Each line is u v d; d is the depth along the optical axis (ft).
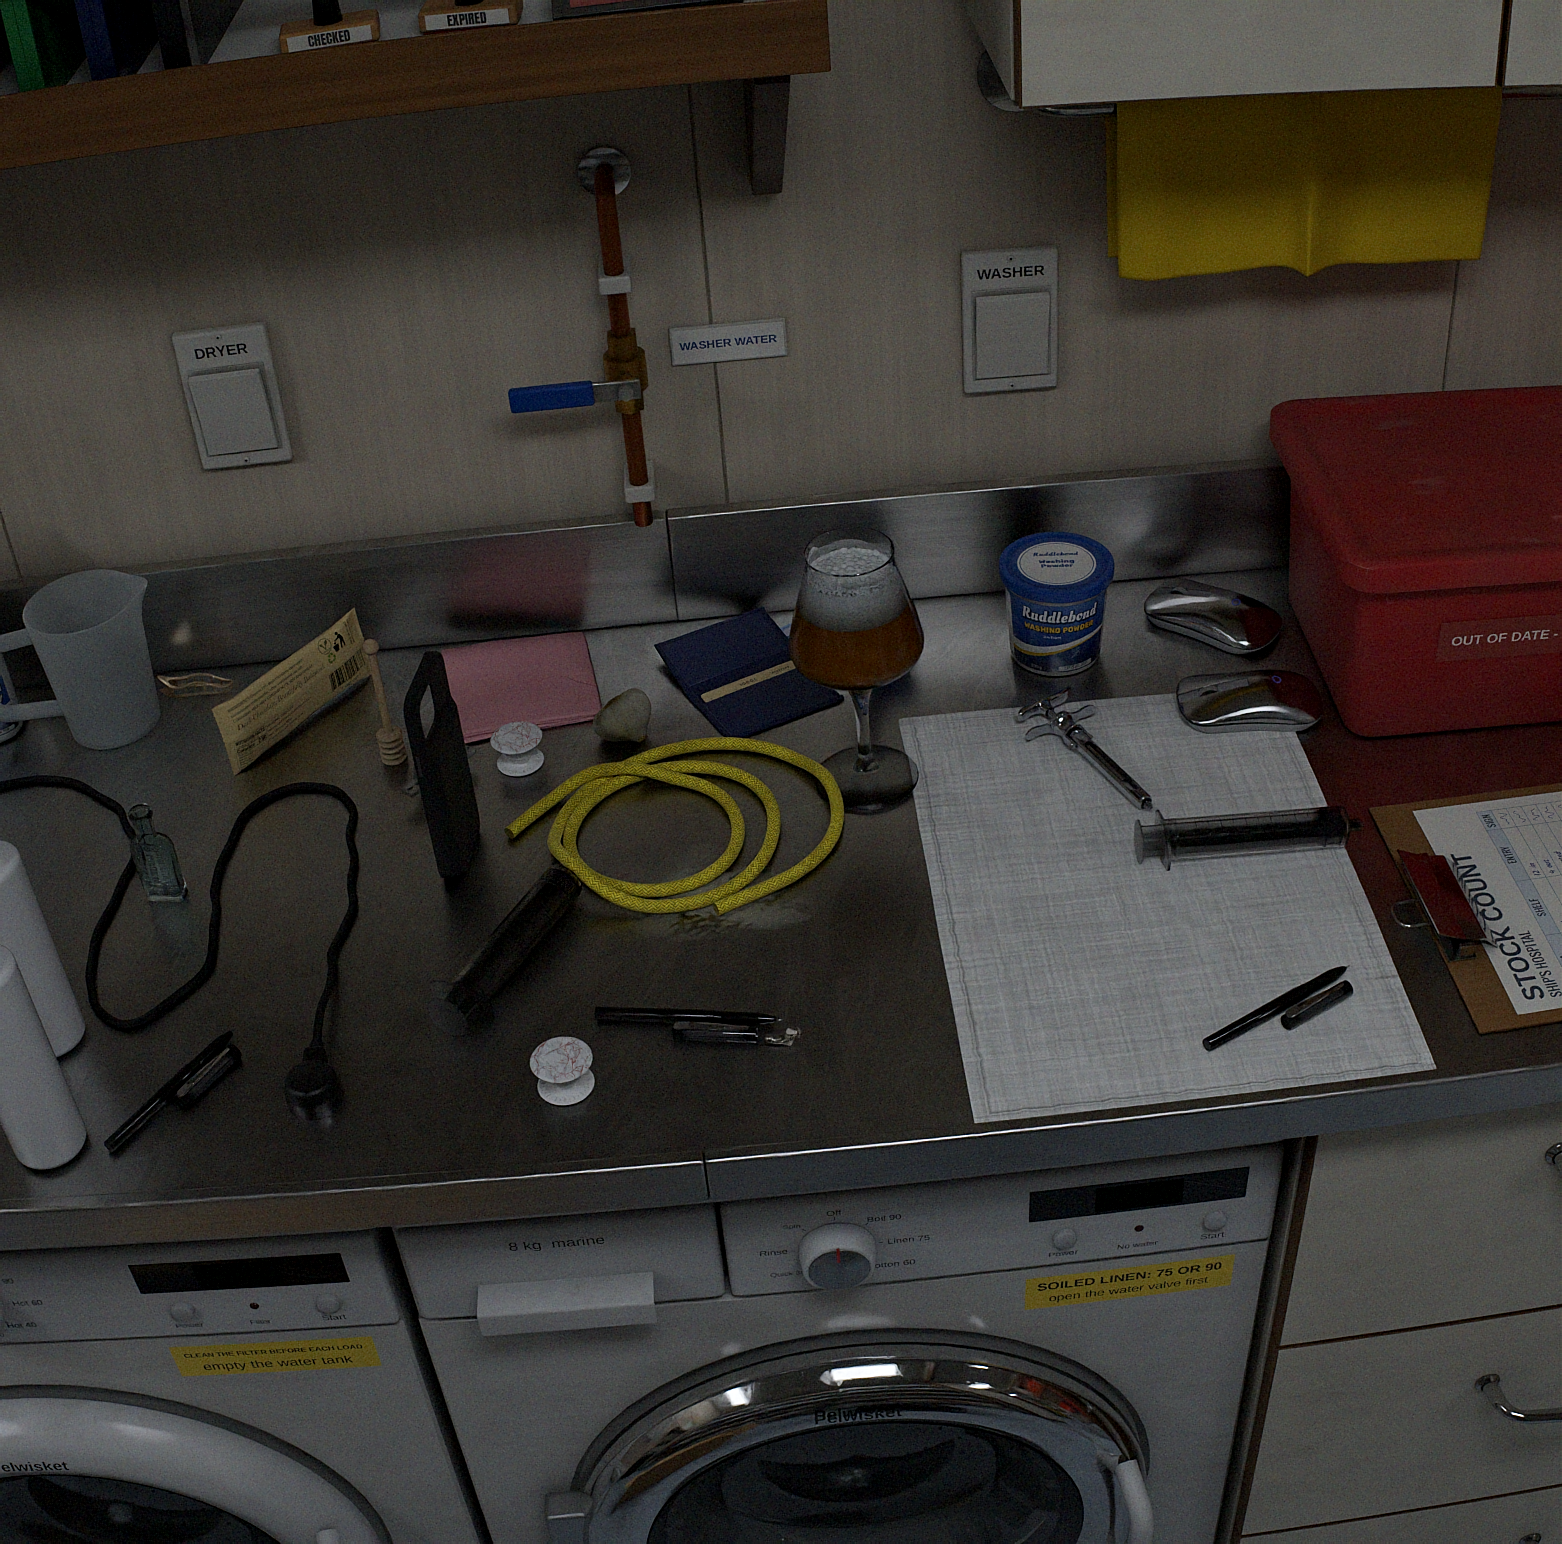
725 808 4.831
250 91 3.589
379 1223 3.998
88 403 5.056
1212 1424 4.974
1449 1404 4.872
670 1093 4.145
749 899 4.569
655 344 5.081
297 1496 4.736
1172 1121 3.963
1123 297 5.079
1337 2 3.643
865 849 4.710
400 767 5.078
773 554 5.396
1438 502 4.731
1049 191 4.889
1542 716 4.880
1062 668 5.169
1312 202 4.565
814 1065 4.180
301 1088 4.117
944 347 5.138
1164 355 5.188
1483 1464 5.079
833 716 5.122
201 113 3.606
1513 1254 4.496
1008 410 5.262
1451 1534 5.303
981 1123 3.971
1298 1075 4.049
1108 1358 4.751
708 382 5.157
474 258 4.901
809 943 4.472
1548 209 4.976
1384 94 4.476
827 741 5.042
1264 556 5.498
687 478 5.327
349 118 3.639
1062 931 4.439
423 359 5.059
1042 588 5.030
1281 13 3.653
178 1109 4.186
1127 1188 4.330
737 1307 4.520
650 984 4.403
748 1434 4.579
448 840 4.631
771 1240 4.358
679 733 5.110
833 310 5.055
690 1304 4.503
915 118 4.753
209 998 4.452
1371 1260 4.457
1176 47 3.687
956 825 4.749
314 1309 4.422
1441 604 4.635
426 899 4.673
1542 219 4.993
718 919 4.554
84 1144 4.117
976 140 4.796
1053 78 3.715
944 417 5.264
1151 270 4.704
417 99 3.627
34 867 4.859
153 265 4.839
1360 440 4.983
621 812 4.877
